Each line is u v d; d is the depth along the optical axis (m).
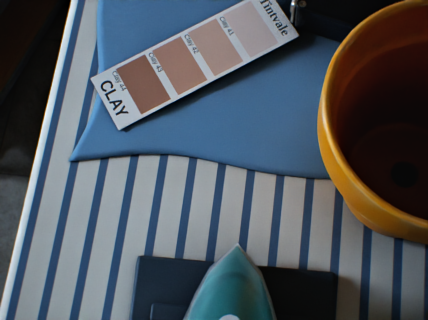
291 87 0.514
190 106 0.509
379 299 0.459
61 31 1.548
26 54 1.480
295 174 0.489
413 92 0.459
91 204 0.485
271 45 0.520
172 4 0.541
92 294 0.463
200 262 0.464
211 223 0.479
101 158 0.497
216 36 0.524
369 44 0.403
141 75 0.515
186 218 0.480
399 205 0.468
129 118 0.503
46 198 0.487
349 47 0.381
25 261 0.472
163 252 0.472
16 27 1.479
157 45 0.523
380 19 0.385
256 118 0.505
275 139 0.499
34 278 0.468
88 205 0.485
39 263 0.471
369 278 0.464
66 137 0.503
